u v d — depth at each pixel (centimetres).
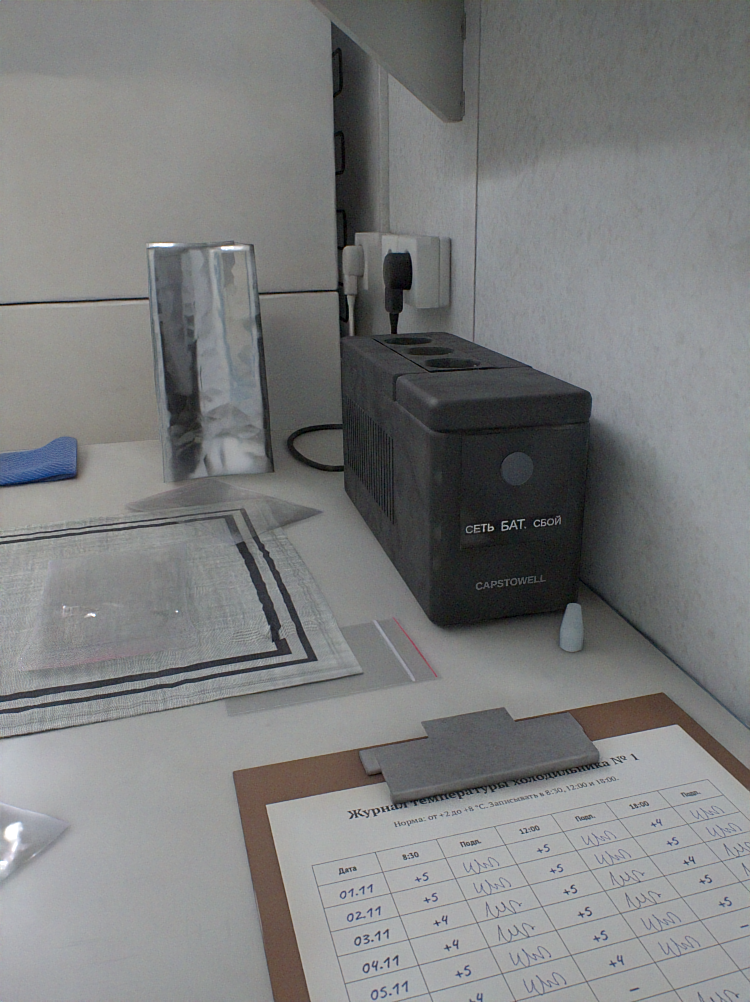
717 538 42.7
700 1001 26.2
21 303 102.6
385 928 29.2
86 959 28.5
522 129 60.9
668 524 47.0
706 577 43.9
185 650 48.9
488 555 49.4
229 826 34.8
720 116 39.2
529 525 49.3
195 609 54.0
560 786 36.3
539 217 59.5
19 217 97.4
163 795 36.7
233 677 45.9
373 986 27.0
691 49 40.8
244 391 80.4
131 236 101.0
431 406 46.4
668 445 46.3
